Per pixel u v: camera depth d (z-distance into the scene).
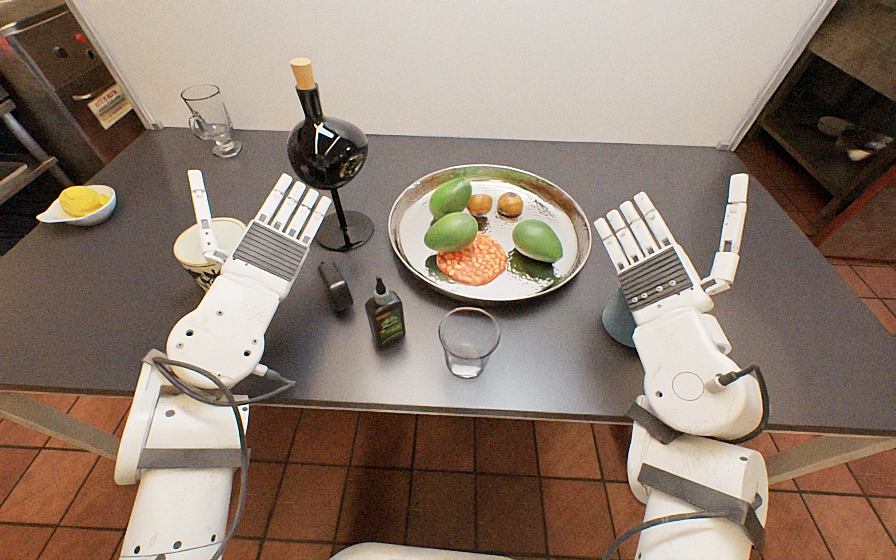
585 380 0.528
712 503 0.303
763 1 0.716
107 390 0.512
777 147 2.493
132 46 0.833
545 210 0.770
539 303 0.616
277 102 0.916
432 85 0.867
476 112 0.911
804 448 0.673
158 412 0.330
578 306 0.613
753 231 0.740
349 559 0.727
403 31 0.785
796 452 0.687
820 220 1.947
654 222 0.463
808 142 2.148
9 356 0.541
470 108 0.904
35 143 1.420
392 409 0.516
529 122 0.924
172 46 0.829
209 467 0.336
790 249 0.708
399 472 1.172
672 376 0.350
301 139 0.540
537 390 0.518
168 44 0.826
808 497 1.142
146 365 0.335
